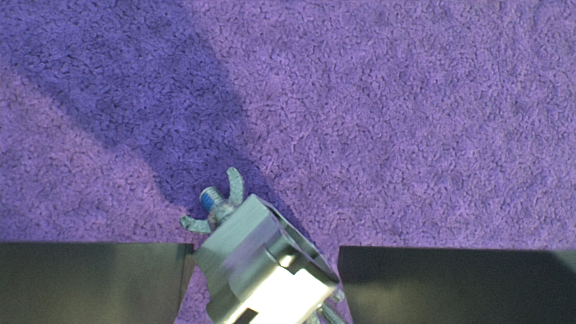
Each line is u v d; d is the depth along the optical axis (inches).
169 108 5.17
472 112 5.78
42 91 4.93
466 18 5.69
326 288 3.77
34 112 4.93
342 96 5.49
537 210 6.03
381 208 5.66
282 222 4.95
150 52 5.09
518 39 5.83
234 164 5.33
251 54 5.29
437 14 5.62
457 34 5.68
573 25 5.96
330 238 5.57
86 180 5.07
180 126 5.20
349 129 5.53
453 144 5.77
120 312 2.25
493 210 5.92
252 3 5.25
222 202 4.71
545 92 5.94
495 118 5.84
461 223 5.85
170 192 5.22
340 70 5.47
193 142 5.24
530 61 5.88
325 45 5.42
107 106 5.06
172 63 5.14
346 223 5.59
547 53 5.91
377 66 5.53
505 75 5.83
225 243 4.17
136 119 5.12
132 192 5.15
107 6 4.98
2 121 4.89
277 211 5.10
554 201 6.06
